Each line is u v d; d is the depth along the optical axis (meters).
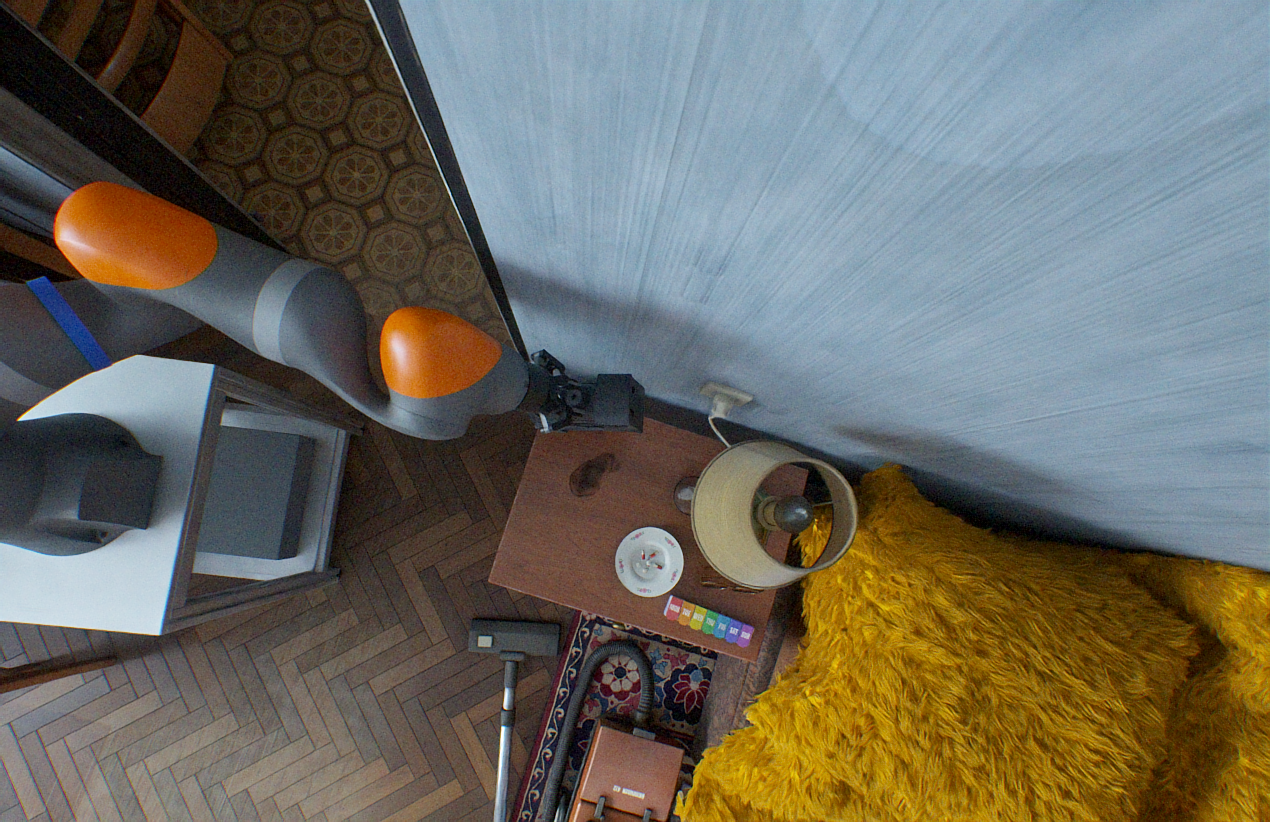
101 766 1.639
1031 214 0.401
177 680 1.679
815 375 0.860
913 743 1.052
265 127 1.876
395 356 0.705
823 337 0.717
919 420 0.912
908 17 0.293
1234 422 0.601
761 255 0.571
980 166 0.374
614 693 1.770
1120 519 1.115
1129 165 0.338
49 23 1.389
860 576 1.158
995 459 0.987
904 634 1.071
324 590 1.741
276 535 1.508
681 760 1.561
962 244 0.457
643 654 1.726
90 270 0.683
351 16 1.940
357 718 1.708
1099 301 0.473
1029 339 0.566
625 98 0.414
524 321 1.052
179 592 1.034
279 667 1.706
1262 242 0.364
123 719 1.657
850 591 1.165
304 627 1.723
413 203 1.888
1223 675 1.148
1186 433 0.661
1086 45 0.280
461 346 0.719
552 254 0.723
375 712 1.714
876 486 1.221
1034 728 1.065
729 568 1.015
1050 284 0.471
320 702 1.704
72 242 0.658
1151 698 1.102
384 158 1.897
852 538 0.877
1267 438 0.613
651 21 0.343
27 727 1.635
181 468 1.028
